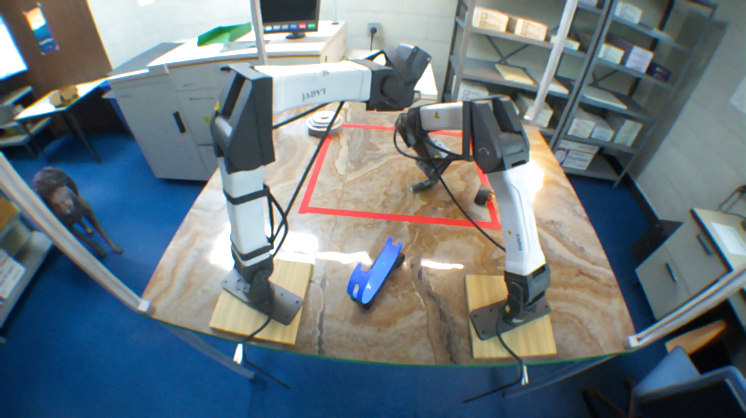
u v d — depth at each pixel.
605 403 0.977
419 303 0.610
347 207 0.801
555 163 1.005
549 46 1.483
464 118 0.473
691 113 1.461
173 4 1.733
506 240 0.502
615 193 2.203
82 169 2.217
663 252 1.236
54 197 0.963
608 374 1.147
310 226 0.749
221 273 0.635
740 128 1.042
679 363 0.743
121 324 1.234
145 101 1.476
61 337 1.086
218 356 0.863
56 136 2.665
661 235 1.446
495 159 0.441
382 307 0.602
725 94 1.125
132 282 1.431
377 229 0.751
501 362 0.515
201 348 0.764
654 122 1.681
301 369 1.218
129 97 1.447
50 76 2.077
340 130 1.072
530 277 0.465
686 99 1.494
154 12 1.761
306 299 0.606
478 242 0.731
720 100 1.175
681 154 1.601
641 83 1.866
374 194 0.841
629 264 1.652
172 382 1.081
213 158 1.825
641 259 1.622
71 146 2.561
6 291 1.047
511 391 1.064
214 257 0.664
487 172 0.486
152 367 1.111
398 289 0.633
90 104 2.430
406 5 1.789
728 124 1.135
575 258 0.696
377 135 1.061
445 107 0.550
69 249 0.344
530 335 0.538
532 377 1.188
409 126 0.665
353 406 1.113
